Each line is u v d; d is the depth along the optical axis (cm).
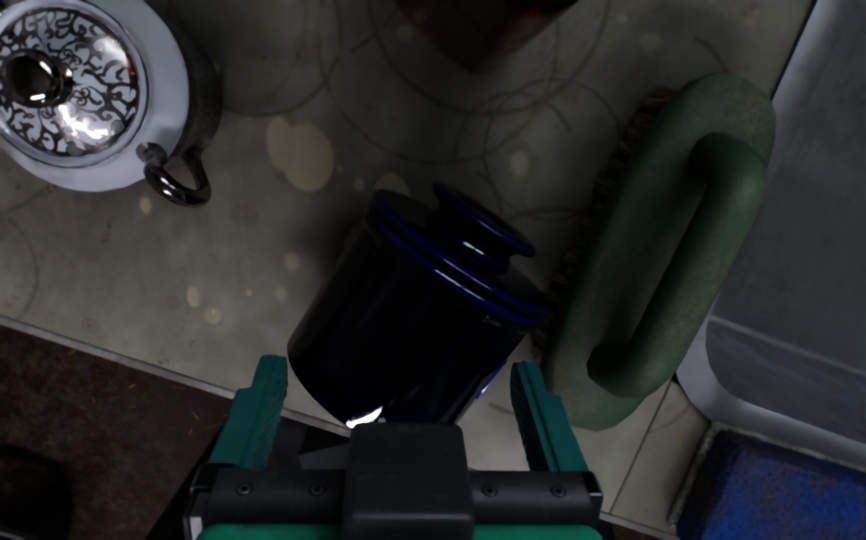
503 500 17.5
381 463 15.5
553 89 30.7
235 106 30.4
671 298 23.9
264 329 32.7
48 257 31.6
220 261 31.9
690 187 27.1
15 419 128.0
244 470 17.9
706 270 23.4
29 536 111.1
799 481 31.4
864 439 35.6
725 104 26.5
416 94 30.6
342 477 17.9
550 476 18.5
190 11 29.5
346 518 14.0
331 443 97.8
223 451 20.3
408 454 15.9
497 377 33.6
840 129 51.8
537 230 32.1
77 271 31.8
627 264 27.7
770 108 26.8
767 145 26.9
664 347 24.0
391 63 30.2
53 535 122.9
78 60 22.1
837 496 31.7
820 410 38.4
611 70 30.6
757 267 54.0
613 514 35.5
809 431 34.5
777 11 30.3
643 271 27.8
